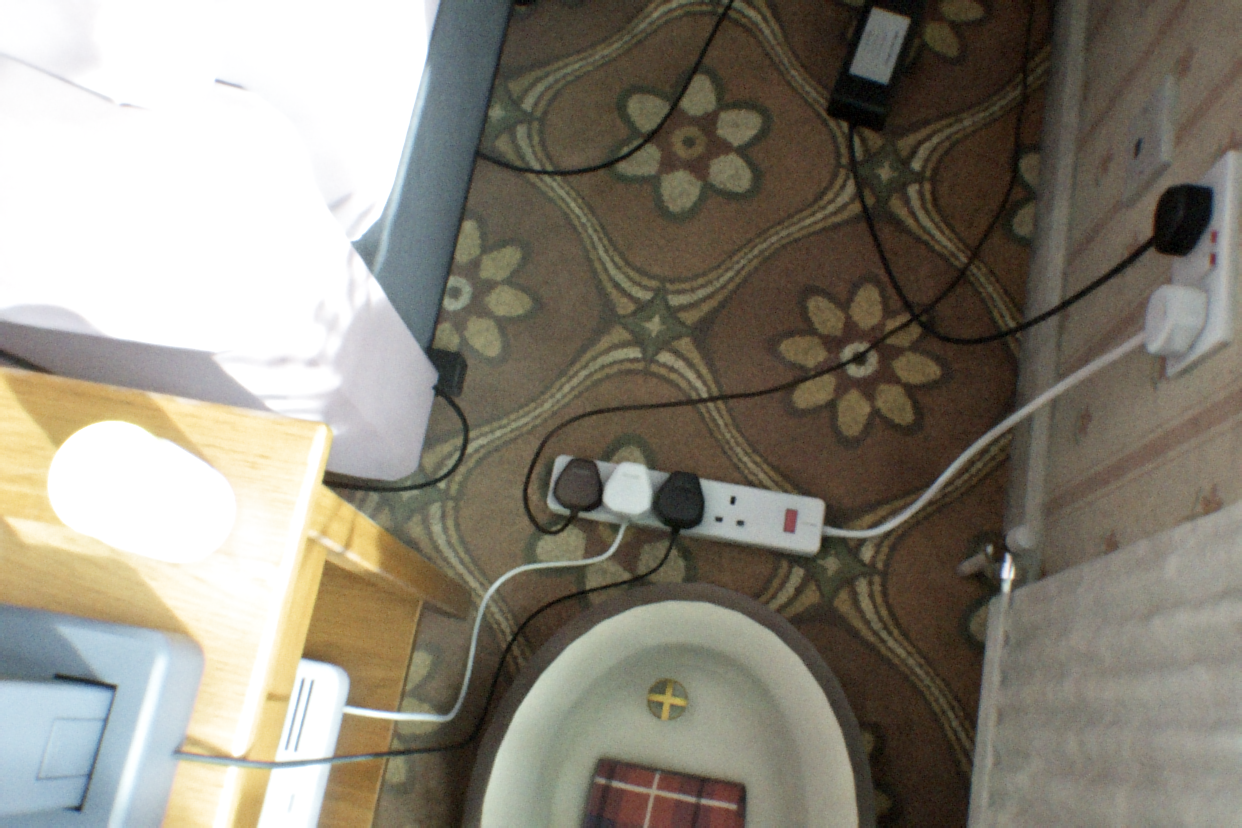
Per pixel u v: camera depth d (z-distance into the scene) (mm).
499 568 1189
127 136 616
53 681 480
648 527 1184
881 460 1214
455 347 1252
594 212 1291
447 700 1155
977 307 1257
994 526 1194
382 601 1002
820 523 1165
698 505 1128
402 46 805
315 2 604
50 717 462
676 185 1299
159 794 527
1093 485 981
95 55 492
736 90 1329
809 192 1295
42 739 459
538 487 1211
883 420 1225
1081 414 1045
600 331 1255
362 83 719
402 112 866
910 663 1159
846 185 1296
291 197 680
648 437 1223
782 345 1248
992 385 1233
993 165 1300
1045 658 849
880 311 1257
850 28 1348
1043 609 872
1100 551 937
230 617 562
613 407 1228
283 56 634
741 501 1172
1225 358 765
